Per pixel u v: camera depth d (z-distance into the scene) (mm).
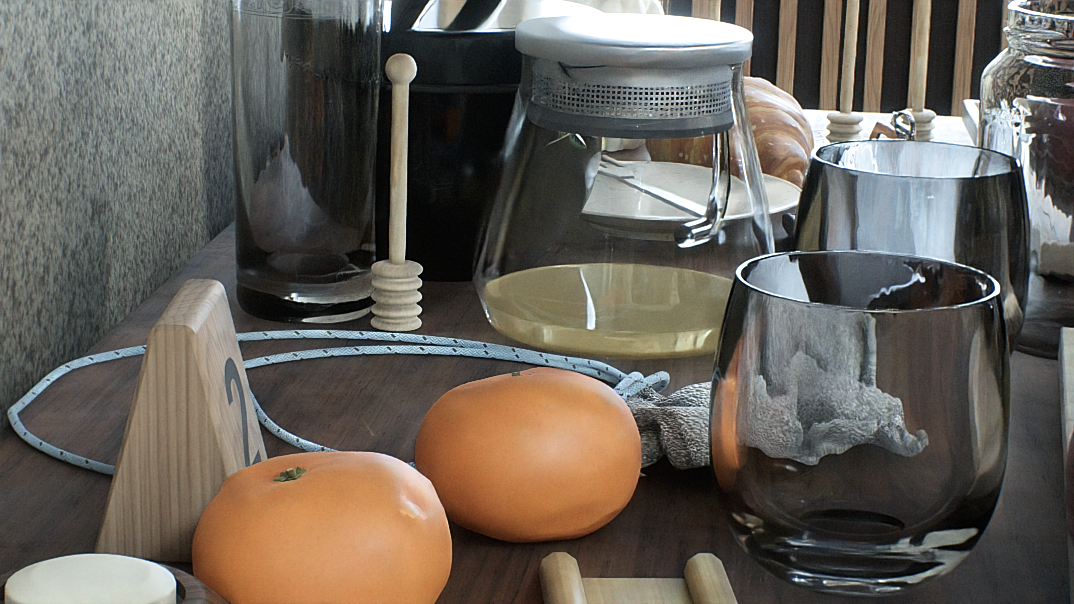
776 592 745
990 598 746
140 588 630
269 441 875
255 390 935
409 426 897
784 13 3208
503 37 1057
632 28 1004
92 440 870
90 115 1070
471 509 765
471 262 1098
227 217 1334
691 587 726
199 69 1255
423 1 1075
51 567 641
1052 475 864
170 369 740
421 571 674
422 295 1085
